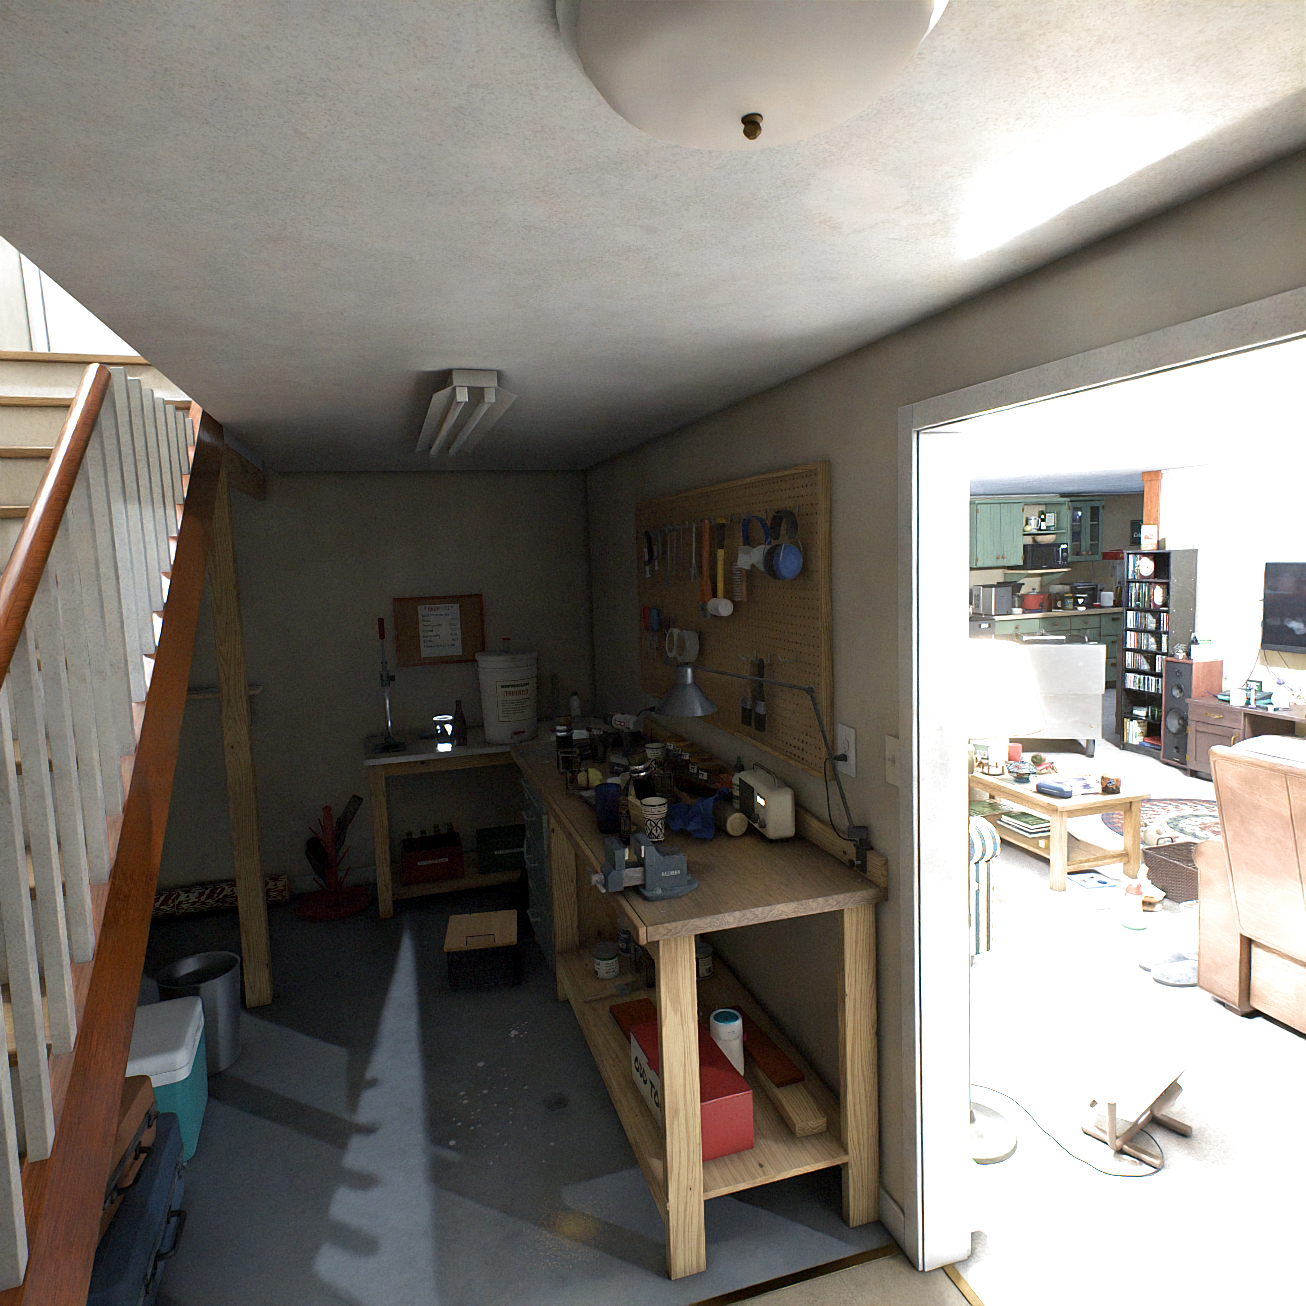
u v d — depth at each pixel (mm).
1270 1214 2248
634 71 718
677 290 1559
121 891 1714
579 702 4814
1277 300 1124
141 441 2149
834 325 1854
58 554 1581
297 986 3597
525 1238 2237
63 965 1422
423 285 1480
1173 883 4094
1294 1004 2939
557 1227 2268
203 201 1117
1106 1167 2419
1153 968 3410
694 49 682
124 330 1706
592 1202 2348
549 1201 2357
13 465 2657
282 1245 2253
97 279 1405
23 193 1083
